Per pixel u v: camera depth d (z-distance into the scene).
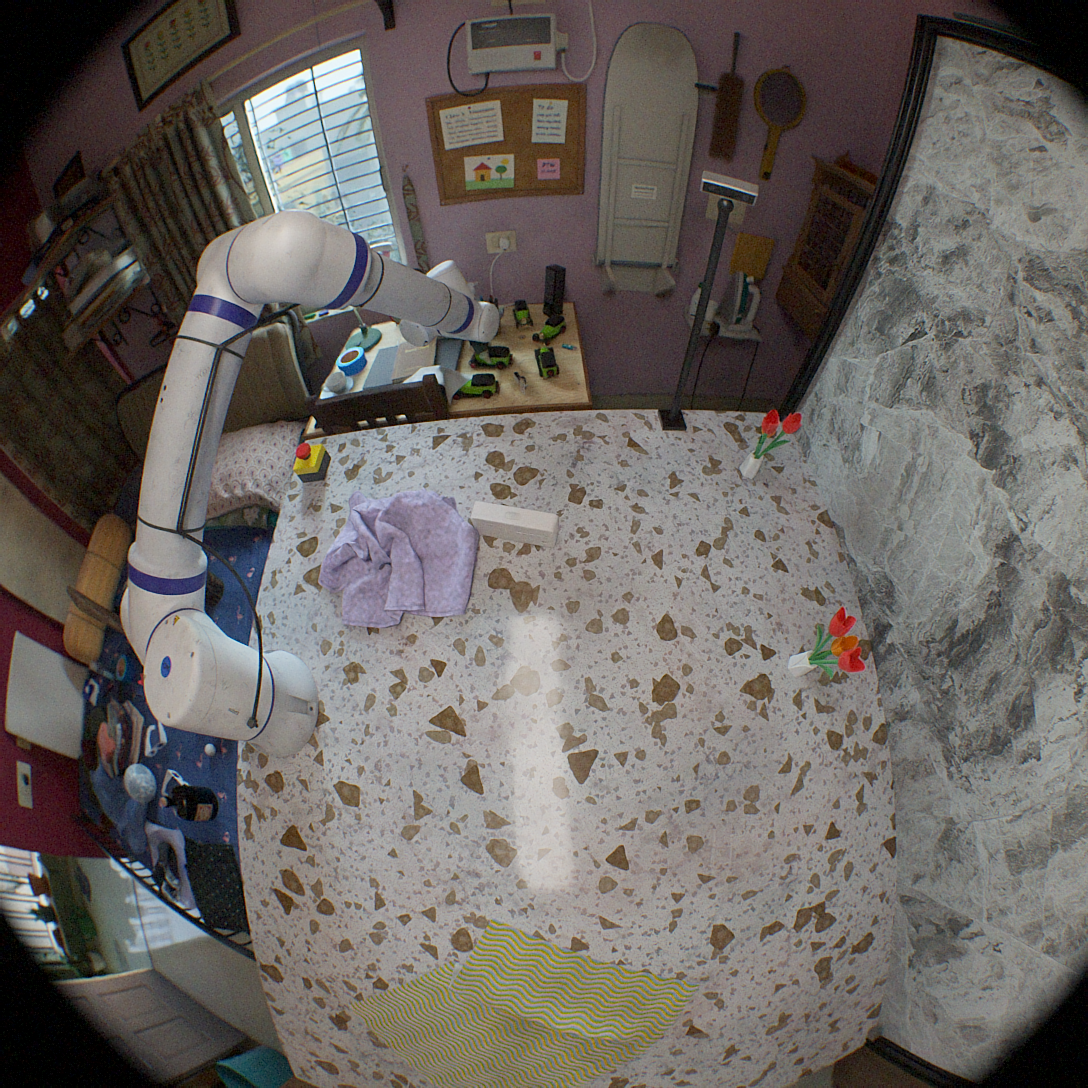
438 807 0.506
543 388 1.125
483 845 0.480
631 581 0.693
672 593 0.681
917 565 0.496
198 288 0.321
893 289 0.444
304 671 0.574
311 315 1.344
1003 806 0.212
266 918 0.346
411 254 1.193
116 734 0.603
